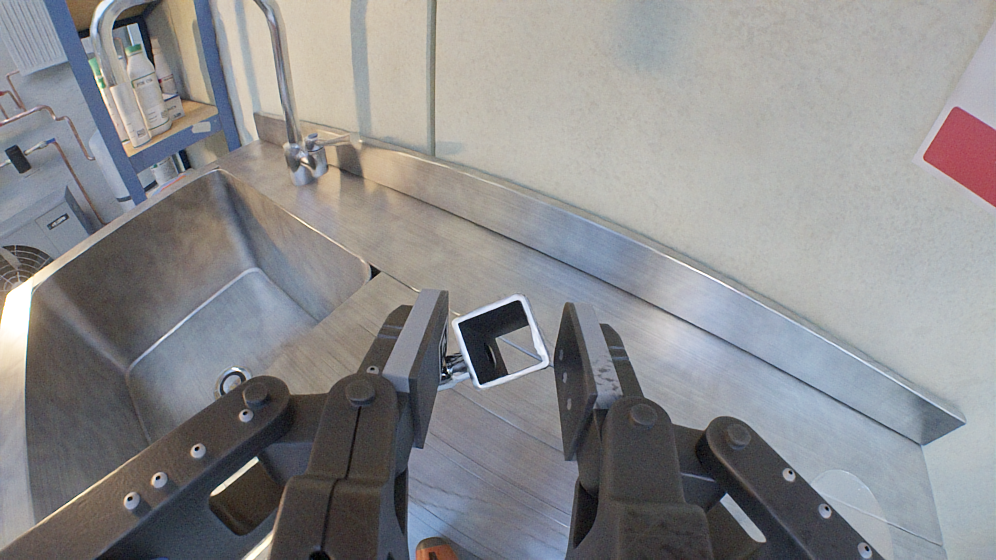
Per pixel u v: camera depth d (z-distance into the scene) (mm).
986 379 124
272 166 487
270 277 635
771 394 243
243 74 526
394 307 296
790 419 223
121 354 408
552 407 239
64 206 897
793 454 198
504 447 215
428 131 373
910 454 174
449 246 359
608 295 324
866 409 210
